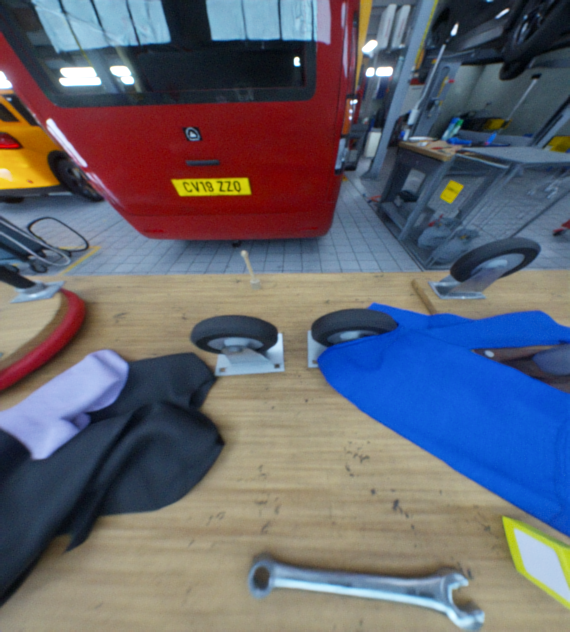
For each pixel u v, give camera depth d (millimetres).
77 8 1170
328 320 196
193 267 1909
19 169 2554
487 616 137
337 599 143
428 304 345
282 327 324
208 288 401
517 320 289
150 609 141
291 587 144
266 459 201
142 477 192
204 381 257
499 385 226
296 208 1439
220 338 199
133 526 170
